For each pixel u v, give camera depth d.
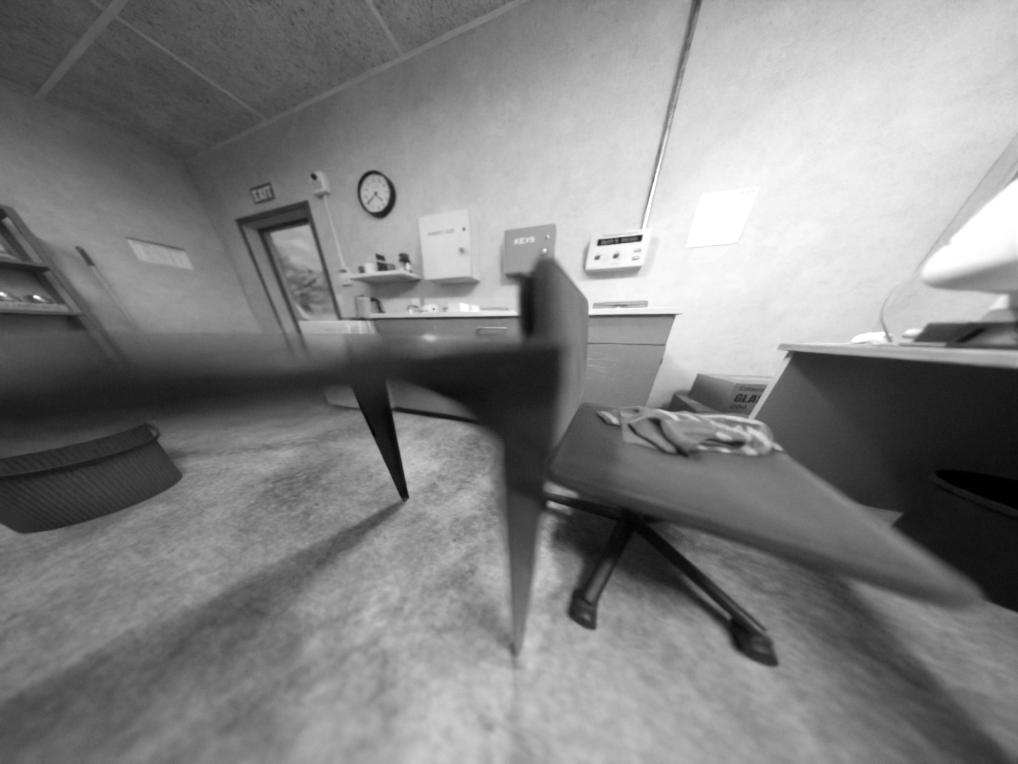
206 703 0.332
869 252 0.928
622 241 1.118
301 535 0.608
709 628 0.426
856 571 0.223
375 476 0.861
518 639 0.337
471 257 1.333
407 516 0.676
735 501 0.297
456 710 0.329
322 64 1.185
